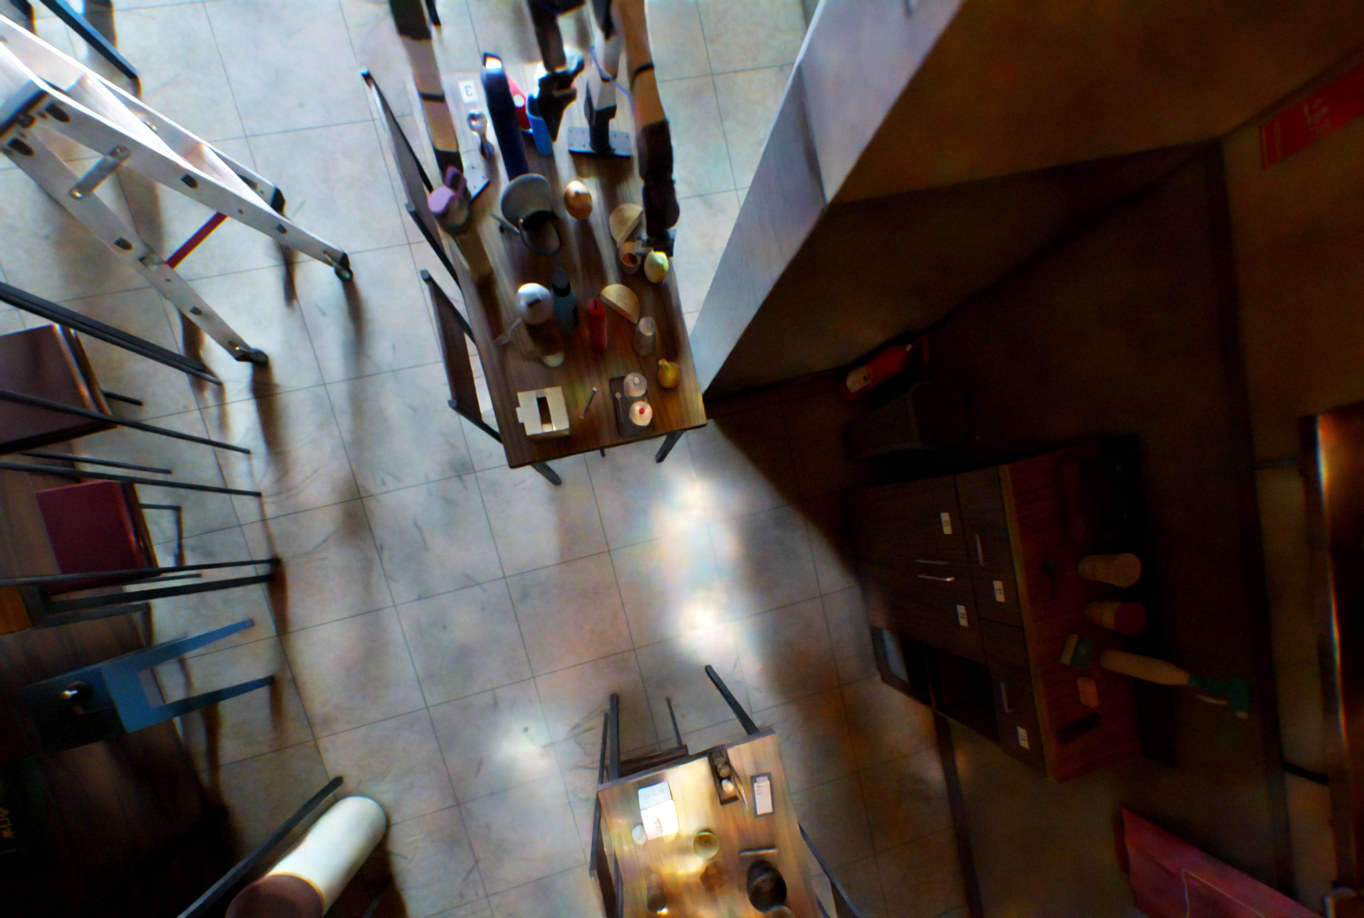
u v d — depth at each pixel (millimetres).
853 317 1250
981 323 1343
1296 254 753
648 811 1063
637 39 651
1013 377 1288
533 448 1046
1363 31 619
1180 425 953
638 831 1118
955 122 597
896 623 1686
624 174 1028
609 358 1054
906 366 1555
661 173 785
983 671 1610
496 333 1016
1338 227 707
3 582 883
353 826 1606
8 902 1206
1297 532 830
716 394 1727
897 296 1174
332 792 1661
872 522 1673
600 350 1035
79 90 1028
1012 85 558
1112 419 1073
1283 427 815
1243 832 1025
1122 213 959
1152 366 974
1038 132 660
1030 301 1189
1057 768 1150
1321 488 686
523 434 1040
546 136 948
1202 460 933
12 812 1189
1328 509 688
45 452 1216
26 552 928
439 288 911
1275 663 904
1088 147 729
